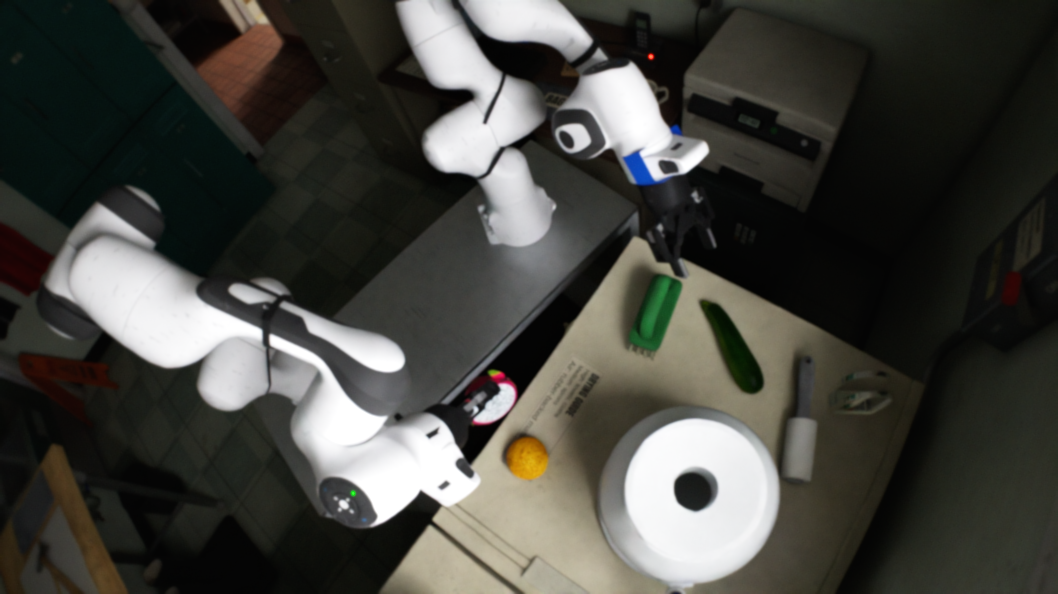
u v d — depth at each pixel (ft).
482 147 2.915
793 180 4.144
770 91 3.676
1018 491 1.374
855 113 4.520
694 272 3.102
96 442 7.439
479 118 2.828
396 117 6.815
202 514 6.391
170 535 6.319
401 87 5.925
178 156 7.097
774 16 4.223
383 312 3.855
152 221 1.717
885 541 2.280
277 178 9.377
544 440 2.820
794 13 4.051
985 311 1.885
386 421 3.437
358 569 5.677
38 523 3.500
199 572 5.471
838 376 2.619
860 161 4.973
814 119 3.474
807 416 2.452
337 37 5.697
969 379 2.270
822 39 3.871
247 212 8.897
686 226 2.447
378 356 1.635
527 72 5.248
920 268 4.350
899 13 3.338
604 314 3.099
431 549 2.649
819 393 2.604
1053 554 0.992
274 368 2.734
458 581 2.541
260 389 2.624
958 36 3.108
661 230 2.383
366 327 3.825
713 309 2.853
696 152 2.081
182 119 6.850
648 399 2.808
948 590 1.469
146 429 7.312
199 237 8.148
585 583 2.421
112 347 8.425
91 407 7.853
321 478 1.559
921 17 3.222
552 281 3.677
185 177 7.386
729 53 3.963
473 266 3.875
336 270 7.892
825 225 6.195
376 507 1.547
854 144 4.848
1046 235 1.503
